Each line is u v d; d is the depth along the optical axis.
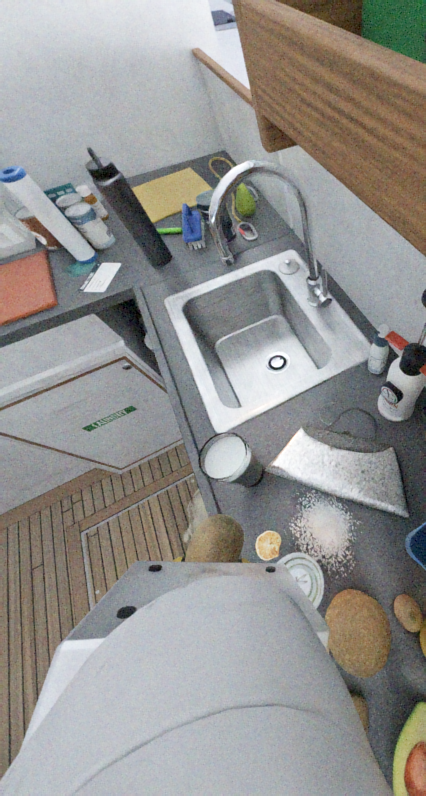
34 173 1.031
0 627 1.204
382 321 0.697
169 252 0.893
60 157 1.034
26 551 1.338
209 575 0.148
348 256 0.696
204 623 0.062
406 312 0.586
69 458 1.209
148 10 0.894
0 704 1.091
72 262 0.914
